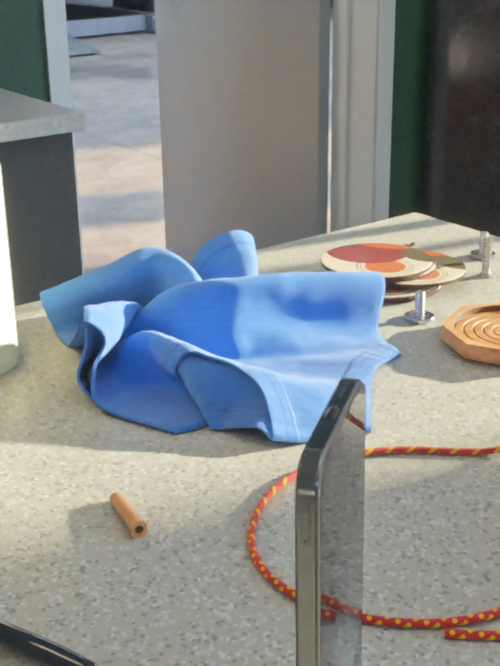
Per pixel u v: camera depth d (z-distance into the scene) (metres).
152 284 0.861
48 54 2.437
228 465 0.665
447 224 1.134
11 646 0.498
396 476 0.650
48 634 0.516
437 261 0.976
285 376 0.726
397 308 0.910
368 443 0.689
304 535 0.339
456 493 0.631
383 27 2.987
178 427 0.704
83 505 0.624
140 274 0.853
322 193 3.291
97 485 0.645
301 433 0.691
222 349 0.802
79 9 11.765
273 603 0.536
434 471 0.655
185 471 0.659
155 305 0.815
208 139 3.714
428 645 0.504
